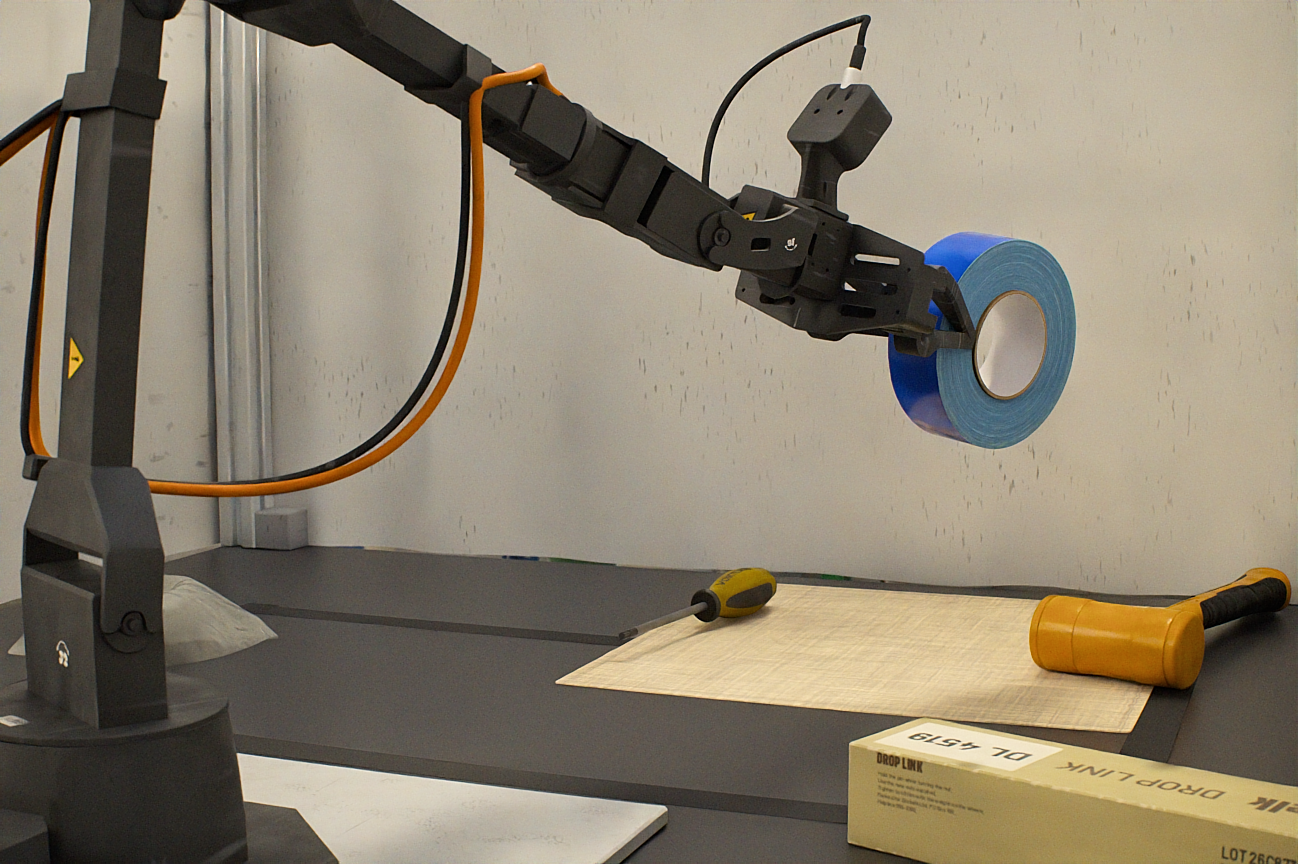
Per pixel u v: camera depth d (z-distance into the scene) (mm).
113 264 780
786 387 1619
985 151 1524
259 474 1787
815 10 1564
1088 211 1492
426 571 1651
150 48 780
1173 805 783
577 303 1671
